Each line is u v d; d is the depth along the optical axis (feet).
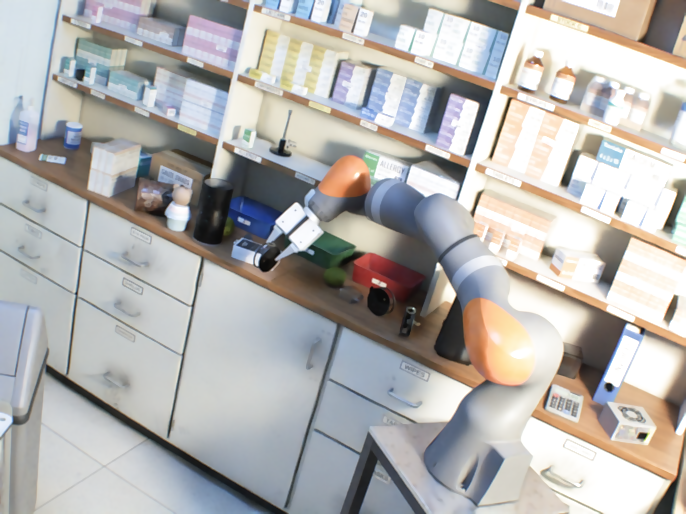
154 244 8.634
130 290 8.974
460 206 6.644
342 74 8.292
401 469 6.174
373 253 8.875
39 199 9.328
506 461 5.834
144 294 8.887
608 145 7.261
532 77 7.158
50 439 9.183
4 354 6.360
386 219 7.082
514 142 7.636
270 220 9.375
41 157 9.473
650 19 6.949
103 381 9.580
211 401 8.824
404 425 6.769
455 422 6.164
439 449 6.230
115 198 8.934
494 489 5.945
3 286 10.063
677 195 7.353
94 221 8.976
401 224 7.043
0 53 8.991
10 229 9.719
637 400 7.713
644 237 6.975
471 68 7.592
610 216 7.076
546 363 5.750
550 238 8.051
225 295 8.353
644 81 7.228
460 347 7.315
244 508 9.080
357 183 7.489
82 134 10.615
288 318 8.057
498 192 8.184
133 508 8.551
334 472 8.288
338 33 7.838
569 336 8.212
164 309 8.802
